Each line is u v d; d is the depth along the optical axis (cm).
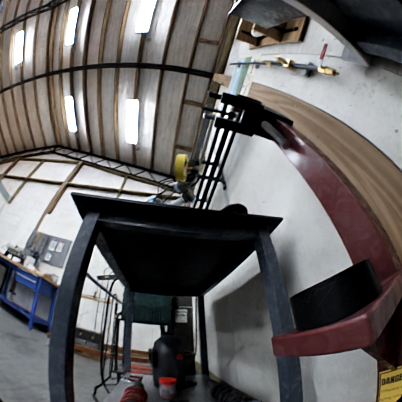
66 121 394.2
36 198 293.0
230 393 27.2
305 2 8.9
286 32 41.7
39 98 303.0
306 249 40.7
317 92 36.7
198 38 218.5
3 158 335.9
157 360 52.5
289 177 53.1
